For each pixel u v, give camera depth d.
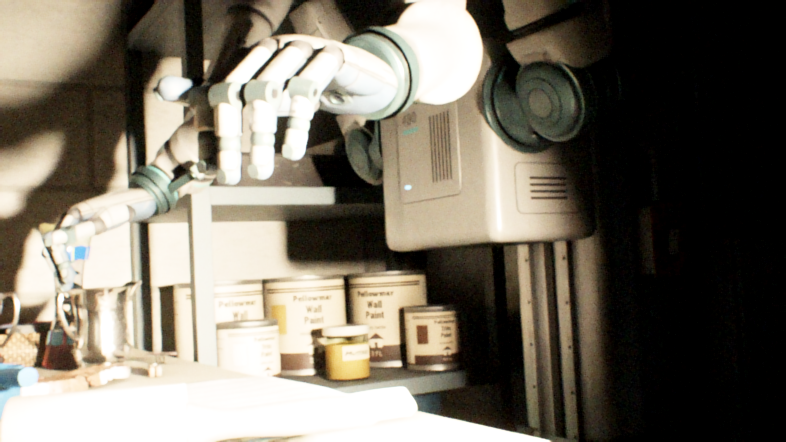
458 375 1.511
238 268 1.735
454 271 1.797
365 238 1.900
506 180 0.959
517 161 0.970
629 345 1.098
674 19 1.574
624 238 1.107
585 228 1.017
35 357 1.198
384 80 0.536
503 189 0.956
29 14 1.559
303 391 0.752
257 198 1.334
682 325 1.500
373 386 1.418
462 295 1.773
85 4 1.614
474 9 1.083
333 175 1.489
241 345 1.346
